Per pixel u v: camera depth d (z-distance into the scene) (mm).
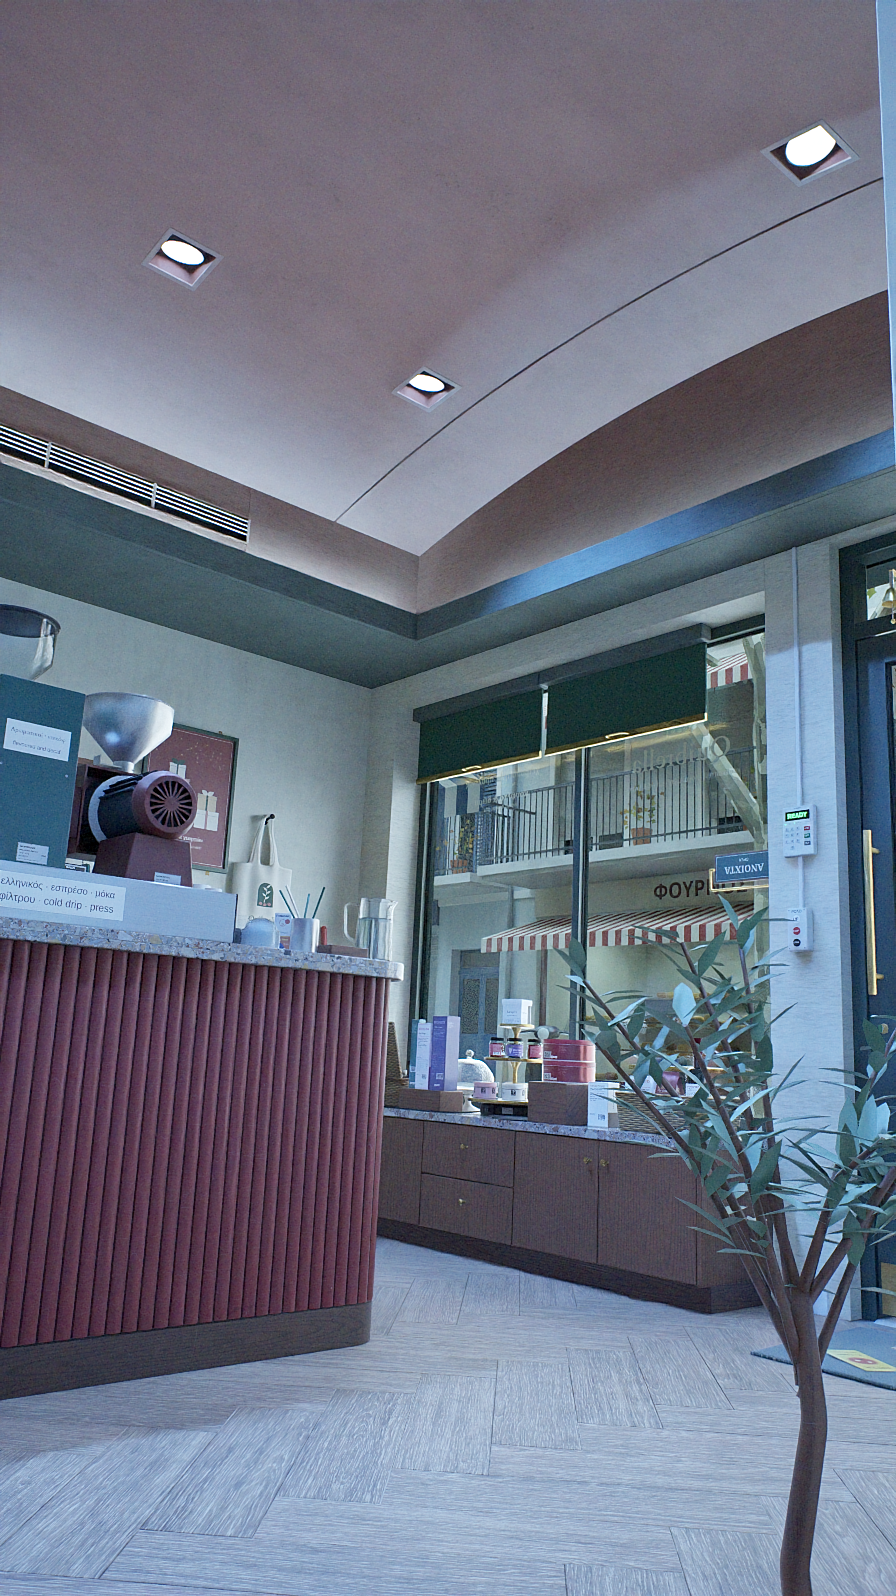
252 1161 2741
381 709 5805
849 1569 1702
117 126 3303
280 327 4111
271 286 3923
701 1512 1894
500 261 3812
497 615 4839
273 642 5289
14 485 4031
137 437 4571
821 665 3919
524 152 3347
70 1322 2408
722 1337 3146
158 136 3337
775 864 3915
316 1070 2891
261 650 5403
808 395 3965
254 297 3968
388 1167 4563
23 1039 2424
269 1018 2822
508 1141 4100
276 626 5087
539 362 4327
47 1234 2405
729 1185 908
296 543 5043
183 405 4445
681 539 4098
